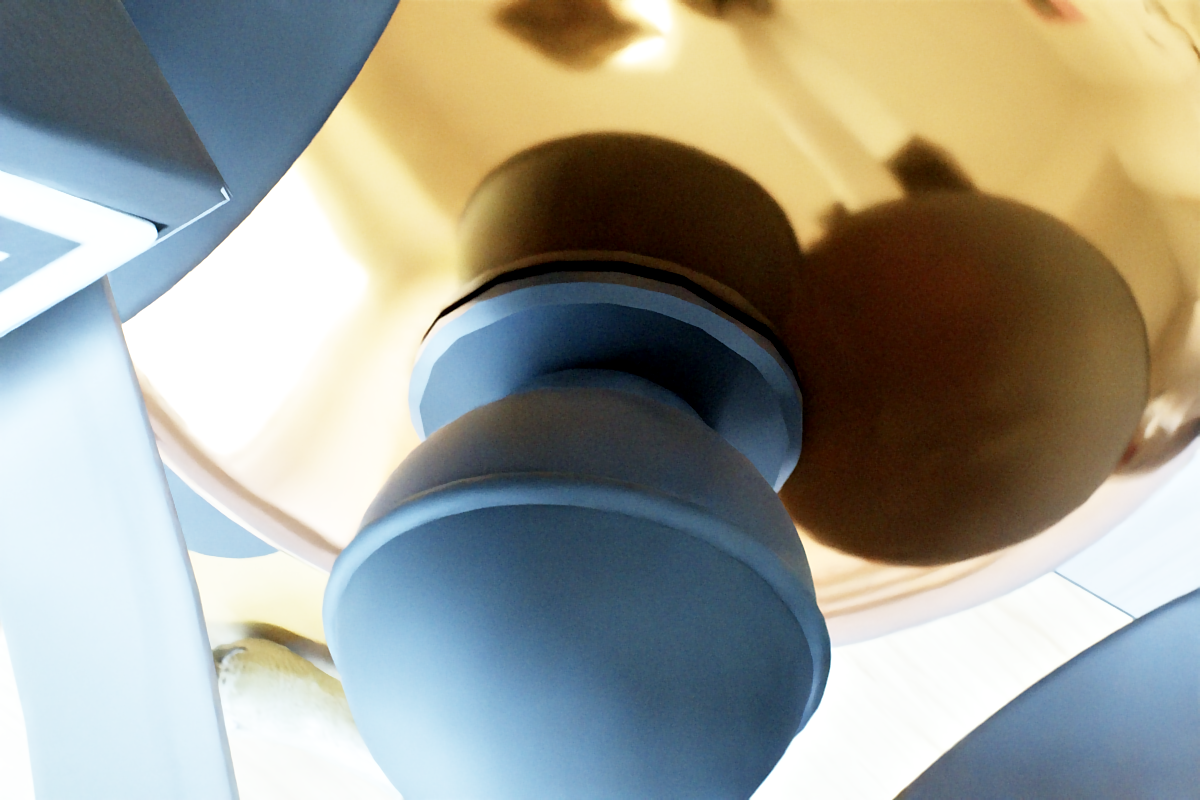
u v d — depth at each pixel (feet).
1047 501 0.497
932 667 1.477
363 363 0.481
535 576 0.408
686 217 0.445
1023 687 1.478
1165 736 0.510
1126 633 0.520
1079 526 0.509
